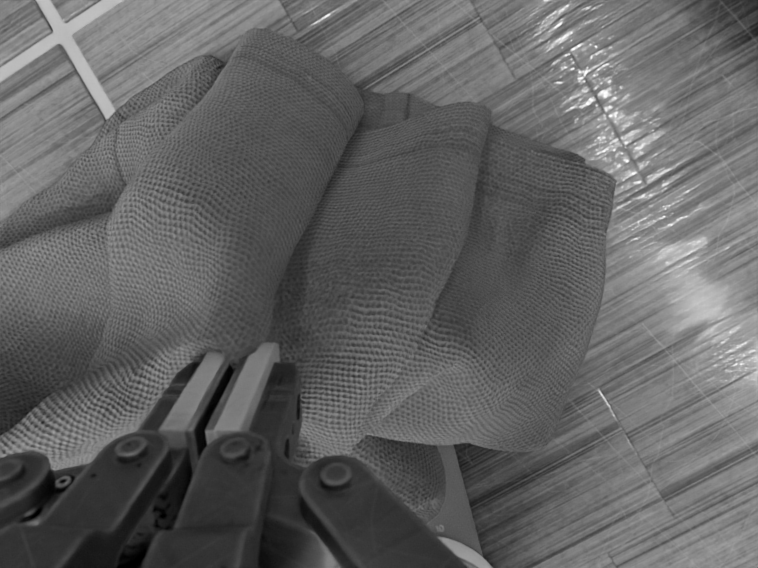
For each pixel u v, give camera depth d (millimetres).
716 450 191
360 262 144
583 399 192
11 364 165
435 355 140
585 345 171
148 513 87
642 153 186
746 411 189
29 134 200
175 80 192
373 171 170
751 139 184
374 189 164
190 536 67
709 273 187
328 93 173
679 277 188
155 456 88
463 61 188
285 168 148
